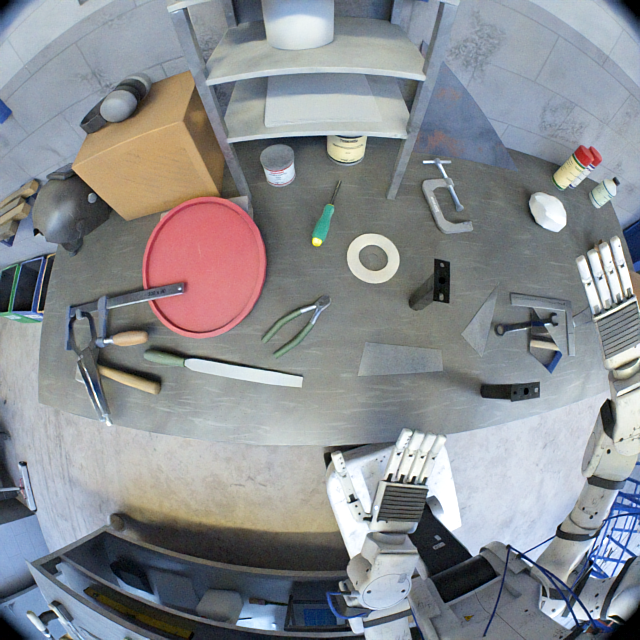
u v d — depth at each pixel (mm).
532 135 626
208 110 368
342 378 561
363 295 598
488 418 530
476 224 636
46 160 598
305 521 1259
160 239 571
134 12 253
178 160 500
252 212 648
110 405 550
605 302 229
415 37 407
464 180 669
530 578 212
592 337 558
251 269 558
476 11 280
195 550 1196
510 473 1264
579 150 500
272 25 276
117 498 1261
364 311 590
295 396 555
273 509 1278
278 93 459
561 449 1265
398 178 569
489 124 573
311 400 552
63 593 325
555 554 208
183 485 1305
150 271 578
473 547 1154
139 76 359
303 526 1251
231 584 946
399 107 458
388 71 304
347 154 636
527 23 247
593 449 236
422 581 344
